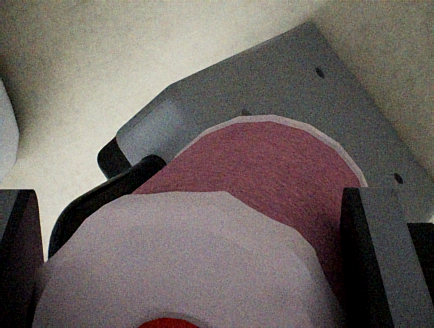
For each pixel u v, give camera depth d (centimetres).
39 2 42.7
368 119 35.7
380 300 10.9
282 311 11.4
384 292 11.1
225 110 29.2
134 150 29.1
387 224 12.4
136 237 11.6
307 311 11.3
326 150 16.8
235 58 31.4
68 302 12.0
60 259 11.9
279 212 12.6
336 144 17.3
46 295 12.0
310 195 14.0
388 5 35.7
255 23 38.4
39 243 13.9
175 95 28.1
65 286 11.9
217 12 39.0
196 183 12.9
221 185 12.8
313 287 11.4
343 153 17.2
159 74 41.0
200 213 11.5
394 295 11.0
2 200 13.1
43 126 44.6
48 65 43.4
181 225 11.4
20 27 43.5
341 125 33.9
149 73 41.2
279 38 34.4
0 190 13.3
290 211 12.9
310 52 35.3
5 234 12.3
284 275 11.3
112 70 42.0
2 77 44.8
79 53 42.5
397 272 11.5
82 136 43.7
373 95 37.0
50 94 43.9
